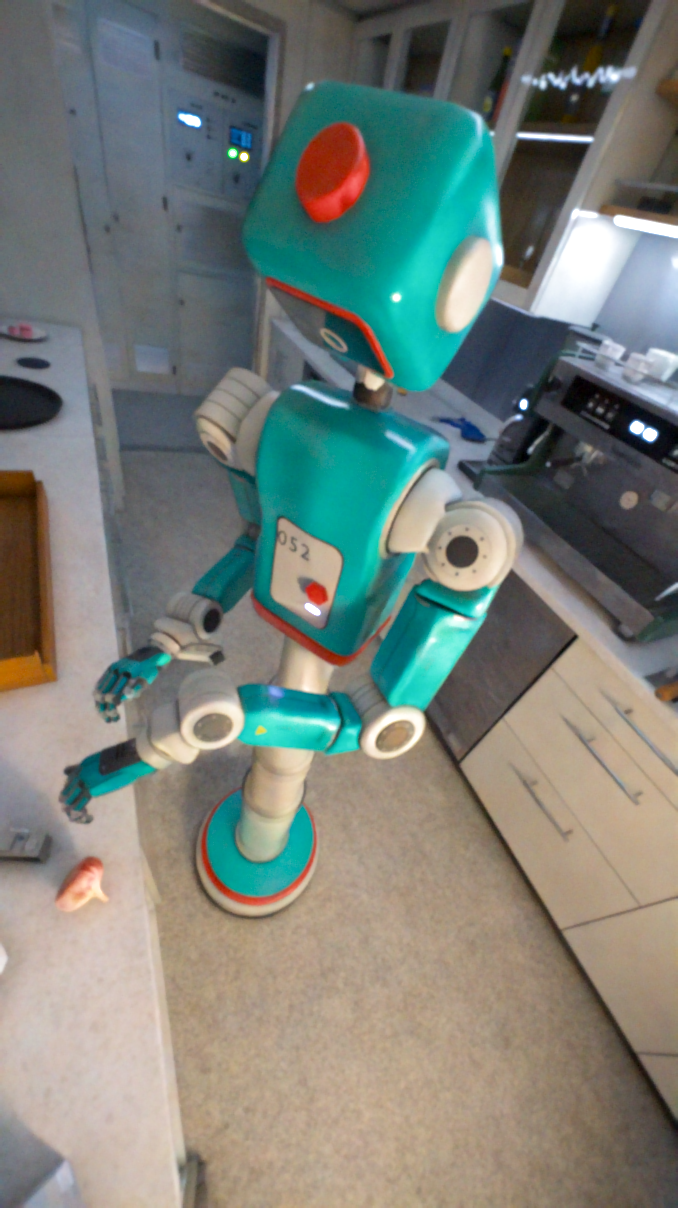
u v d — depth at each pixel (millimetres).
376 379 367
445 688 1700
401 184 230
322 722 440
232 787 1542
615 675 1070
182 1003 1124
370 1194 974
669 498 1008
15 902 482
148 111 2654
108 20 2374
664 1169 1107
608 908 1187
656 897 1061
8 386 1315
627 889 1128
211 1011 1125
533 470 1480
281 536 476
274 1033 1123
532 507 1294
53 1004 434
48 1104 390
